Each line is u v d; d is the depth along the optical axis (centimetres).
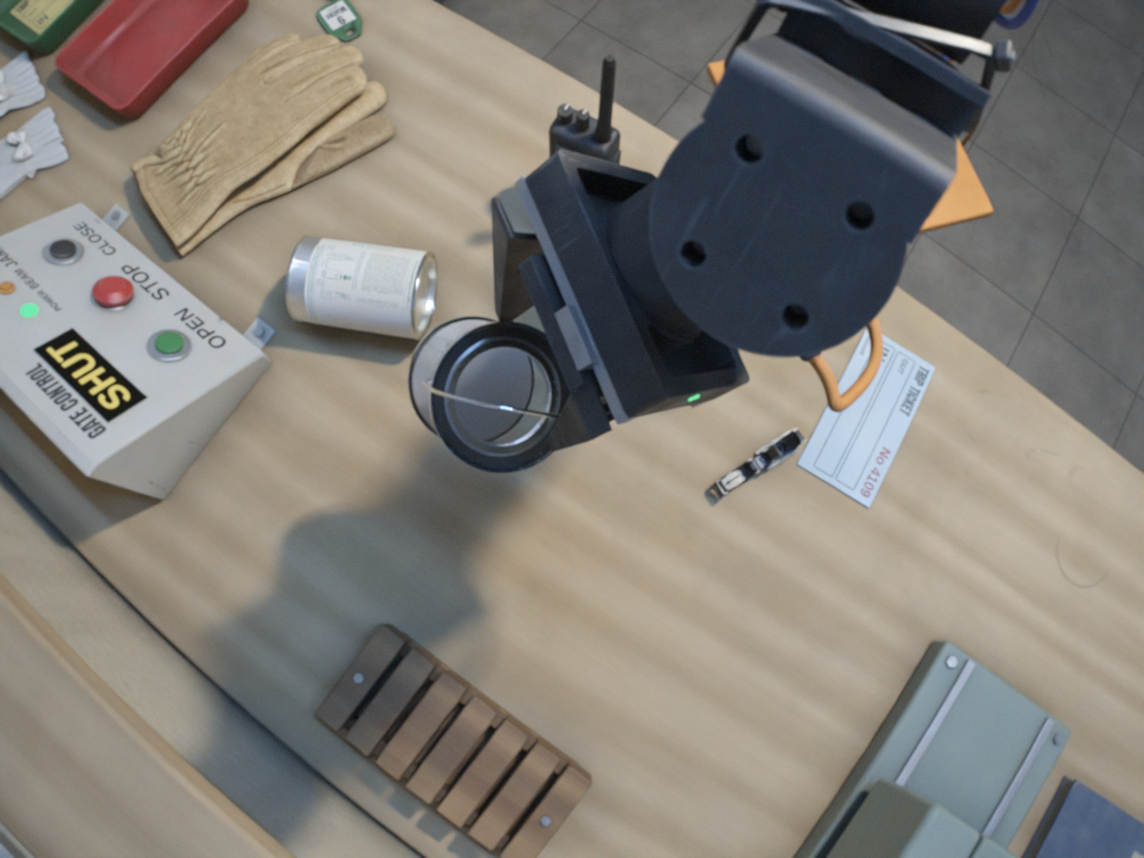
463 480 64.9
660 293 26.4
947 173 14.9
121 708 36.5
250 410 66.5
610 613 62.2
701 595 62.5
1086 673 60.2
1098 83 164.6
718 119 16.3
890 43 17.7
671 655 61.3
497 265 33.3
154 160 69.0
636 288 26.7
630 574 63.0
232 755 52.0
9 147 72.8
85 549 63.4
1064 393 144.8
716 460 65.3
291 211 71.3
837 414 66.0
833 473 64.7
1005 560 62.9
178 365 61.1
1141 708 59.3
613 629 61.9
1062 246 153.2
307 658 61.3
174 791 34.6
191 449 63.6
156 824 34.2
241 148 68.3
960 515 63.9
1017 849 56.6
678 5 168.1
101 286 61.6
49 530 63.5
